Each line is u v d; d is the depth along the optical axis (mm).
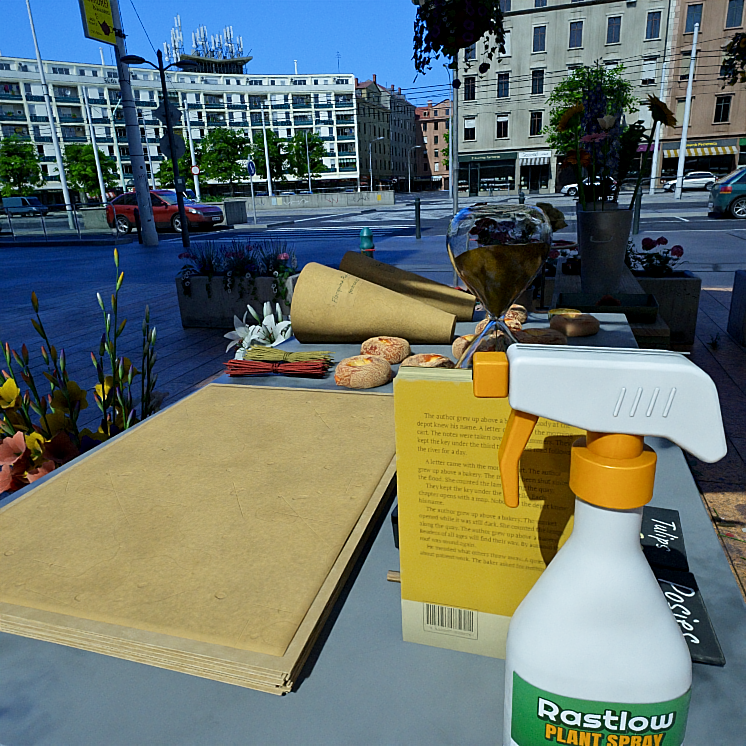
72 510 527
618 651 243
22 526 504
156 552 458
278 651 353
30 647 390
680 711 249
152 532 486
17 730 329
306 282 1078
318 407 750
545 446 311
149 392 975
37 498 551
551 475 315
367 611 409
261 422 709
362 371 859
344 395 790
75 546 471
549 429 308
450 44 2567
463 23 2393
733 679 341
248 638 365
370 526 494
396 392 327
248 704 339
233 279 5082
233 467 595
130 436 686
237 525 489
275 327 1485
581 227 1870
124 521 505
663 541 453
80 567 444
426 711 329
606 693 245
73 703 345
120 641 372
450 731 316
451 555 350
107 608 398
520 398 224
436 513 344
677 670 244
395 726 321
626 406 219
